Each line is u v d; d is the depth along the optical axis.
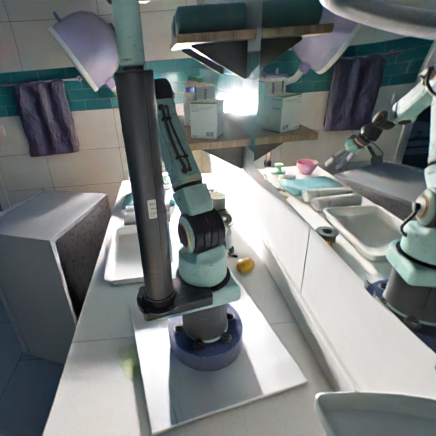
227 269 0.611
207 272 0.546
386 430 0.260
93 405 0.576
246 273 0.873
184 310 0.531
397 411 0.271
